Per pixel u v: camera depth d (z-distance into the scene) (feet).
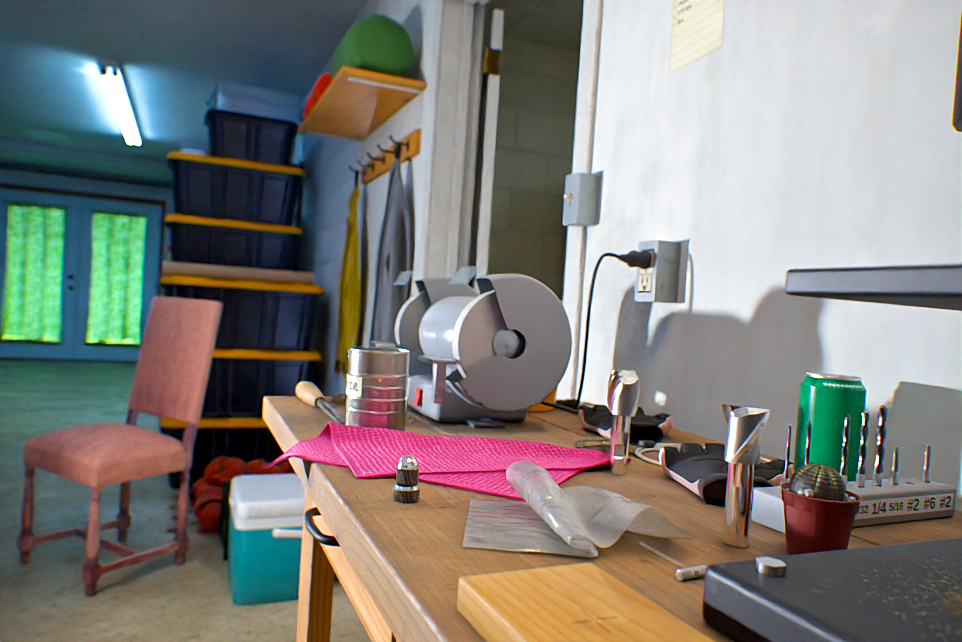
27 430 15.245
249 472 10.628
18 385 21.443
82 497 10.794
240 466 11.007
